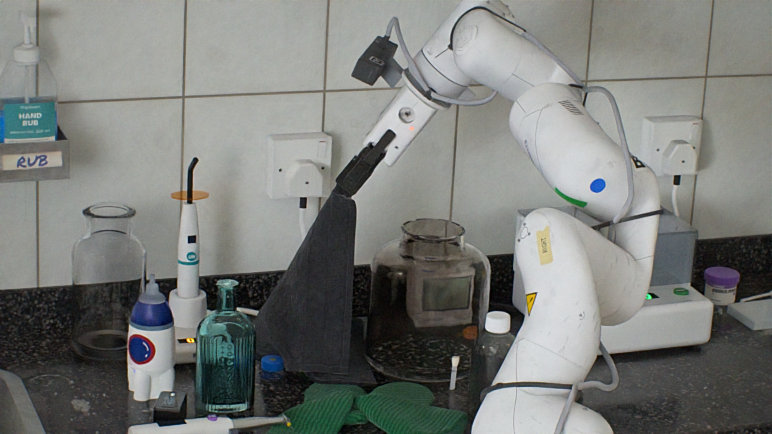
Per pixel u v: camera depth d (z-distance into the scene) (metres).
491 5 2.327
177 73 2.557
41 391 2.395
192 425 2.230
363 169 2.434
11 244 2.550
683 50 2.815
